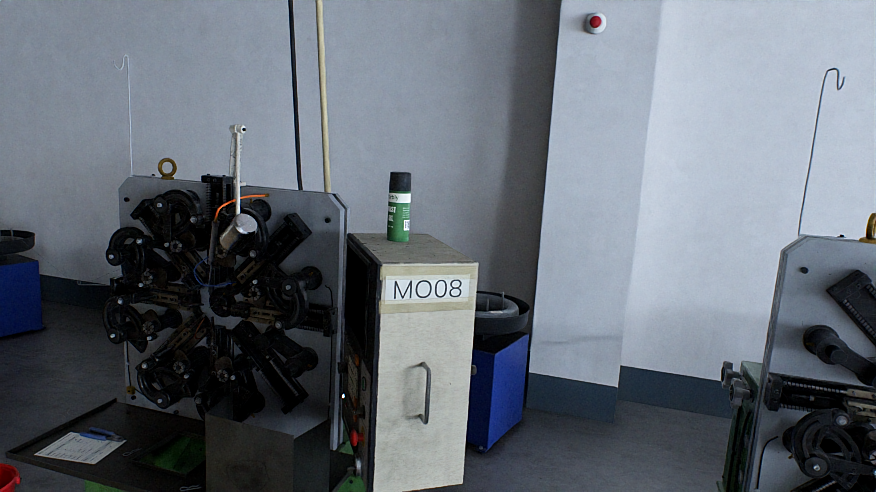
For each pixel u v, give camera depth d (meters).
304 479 1.576
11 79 5.611
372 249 1.552
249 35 4.799
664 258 4.110
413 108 4.483
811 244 1.444
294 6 4.645
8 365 4.325
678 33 3.873
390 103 4.531
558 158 3.812
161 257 2.030
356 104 4.615
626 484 3.249
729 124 3.865
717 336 4.084
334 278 1.849
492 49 4.243
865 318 1.423
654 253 4.125
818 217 3.795
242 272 1.888
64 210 5.661
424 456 1.515
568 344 3.977
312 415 1.951
